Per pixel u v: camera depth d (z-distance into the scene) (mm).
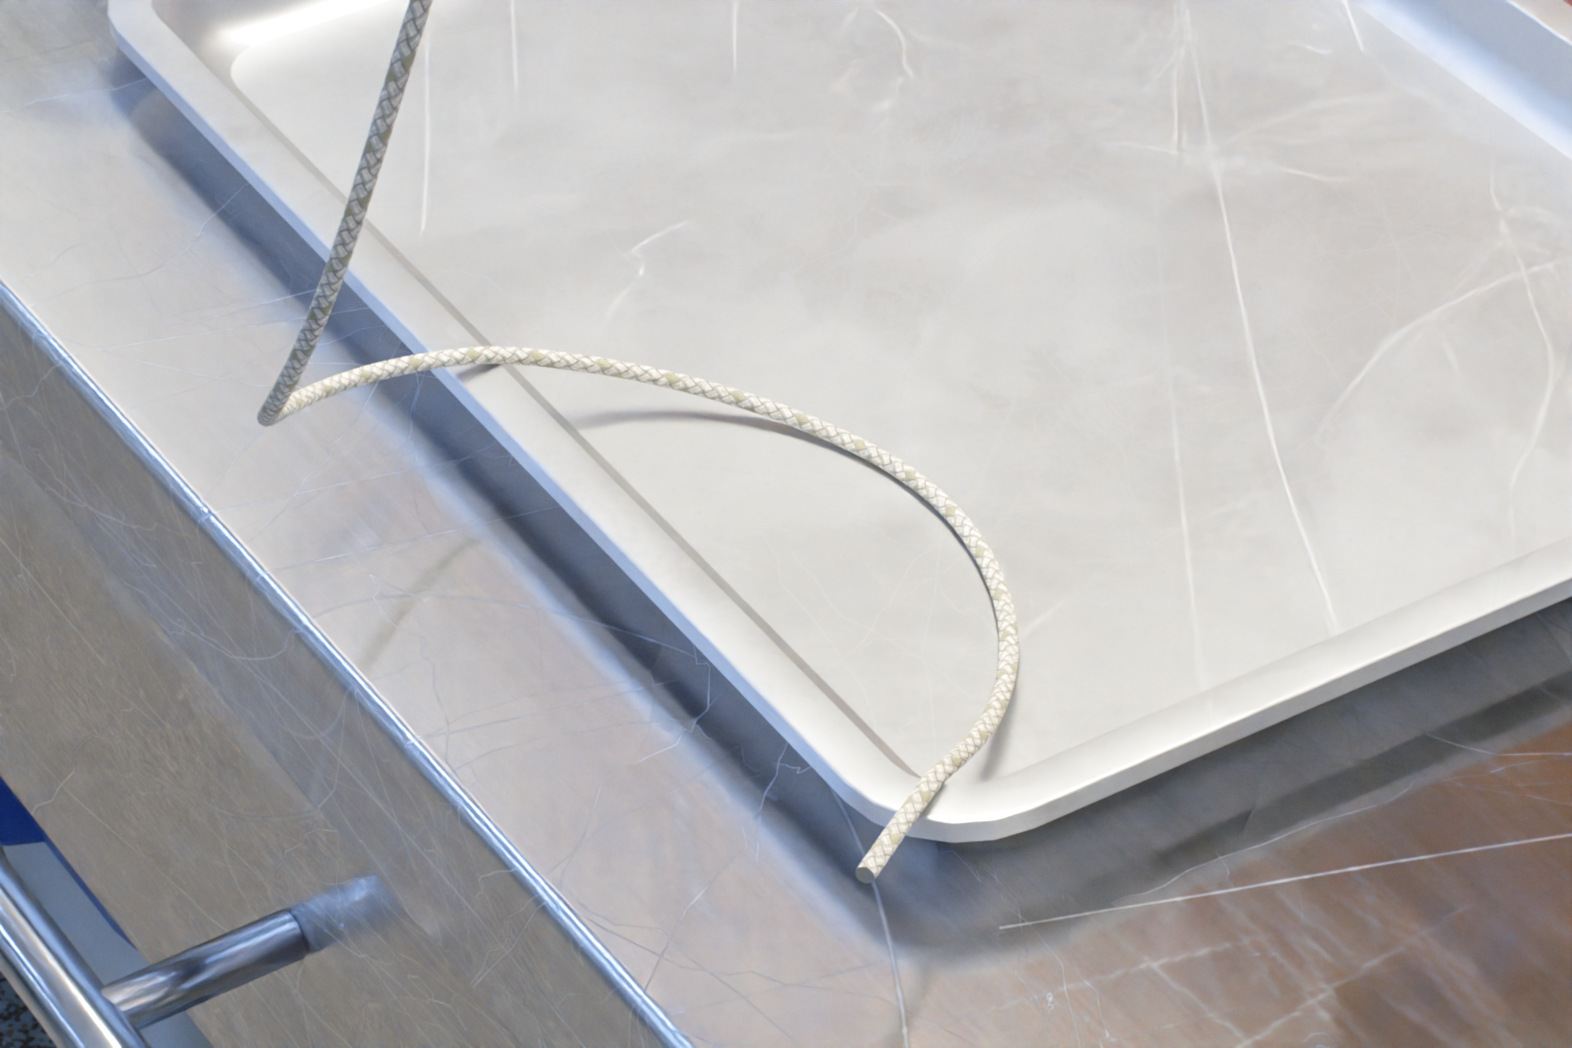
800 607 657
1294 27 772
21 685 863
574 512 659
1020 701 640
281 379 597
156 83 751
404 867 660
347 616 662
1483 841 618
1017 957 603
